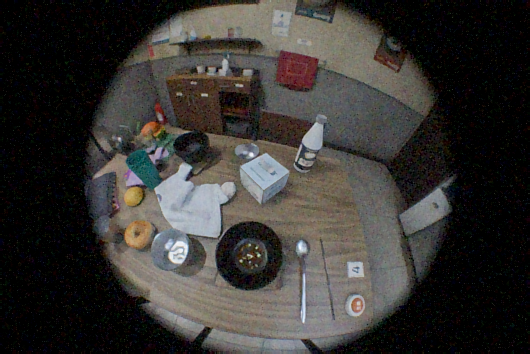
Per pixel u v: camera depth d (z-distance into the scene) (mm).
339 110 1586
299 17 879
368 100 1382
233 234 276
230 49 1213
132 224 256
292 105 1669
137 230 255
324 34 967
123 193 333
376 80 1174
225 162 510
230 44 1168
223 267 217
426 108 1146
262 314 212
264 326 194
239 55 1260
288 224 375
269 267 259
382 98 1303
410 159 1487
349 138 1864
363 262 309
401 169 1650
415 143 1404
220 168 485
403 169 1609
